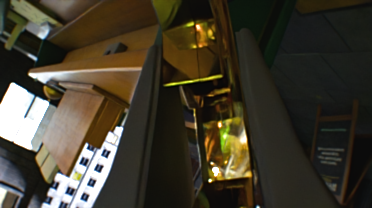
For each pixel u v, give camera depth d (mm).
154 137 53
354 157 2907
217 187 66
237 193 60
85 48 1137
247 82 53
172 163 61
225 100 76
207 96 77
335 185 2709
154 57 62
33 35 2899
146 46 640
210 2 62
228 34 89
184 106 352
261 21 364
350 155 2611
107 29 836
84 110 628
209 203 58
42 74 950
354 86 2498
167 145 59
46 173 667
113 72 364
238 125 73
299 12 1941
